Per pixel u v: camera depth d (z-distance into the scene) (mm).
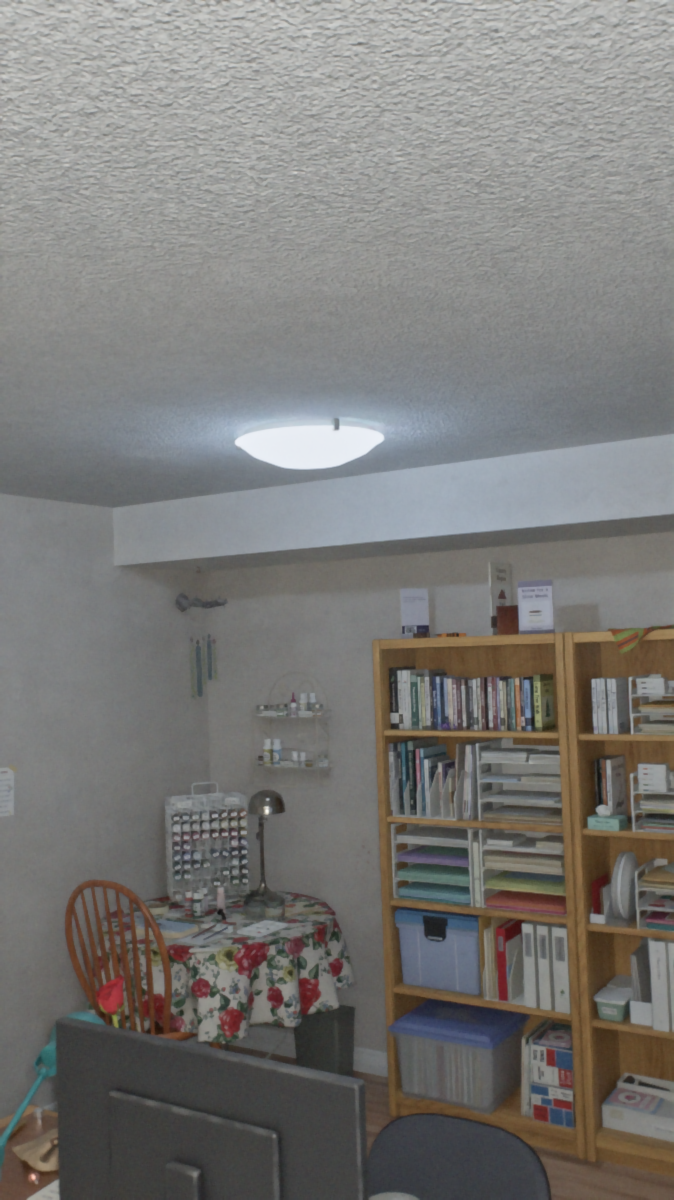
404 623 4248
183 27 1065
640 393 2745
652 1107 3684
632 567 3981
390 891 4138
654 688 3655
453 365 2402
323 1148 1376
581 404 2850
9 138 1280
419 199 1497
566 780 3753
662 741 3594
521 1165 2021
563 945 3768
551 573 4147
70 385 2461
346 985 4214
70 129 1263
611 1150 3675
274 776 4817
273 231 1594
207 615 5037
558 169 1417
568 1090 3737
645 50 1136
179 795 4819
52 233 1572
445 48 1119
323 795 4678
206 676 5028
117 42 1087
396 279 1822
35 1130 2414
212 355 2252
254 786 4875
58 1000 4149
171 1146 1490
